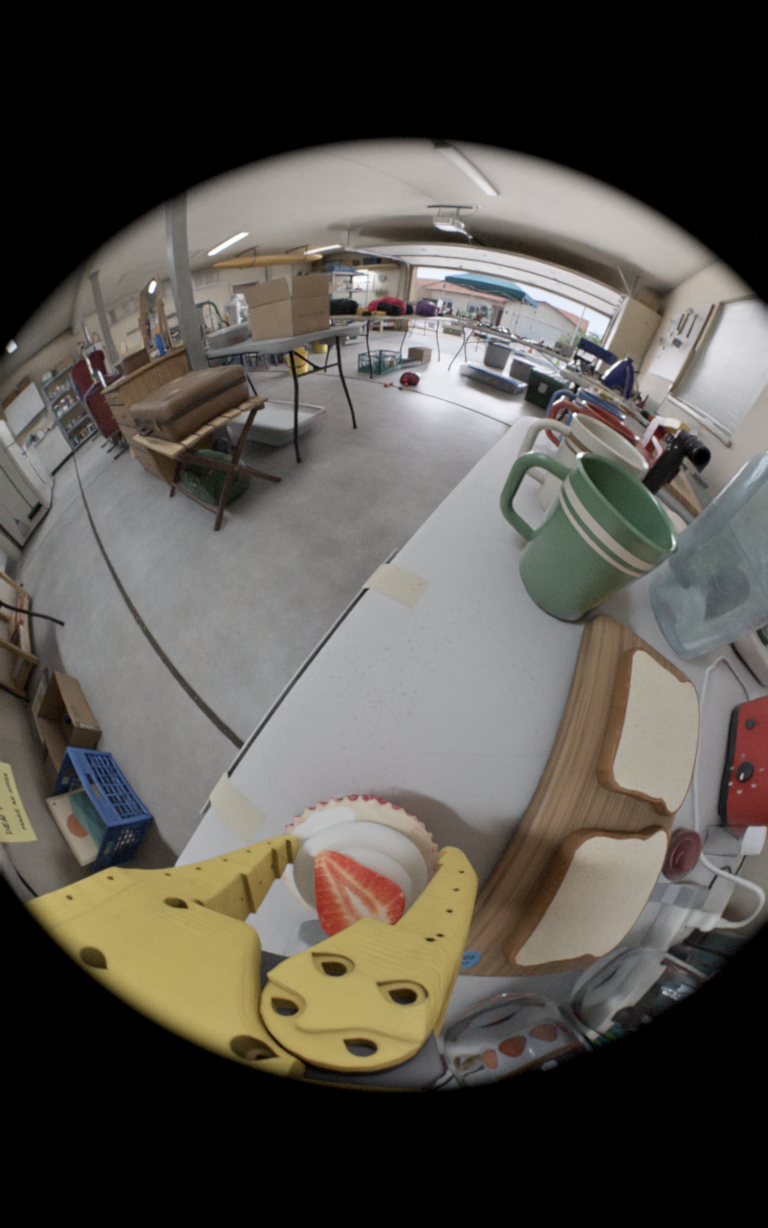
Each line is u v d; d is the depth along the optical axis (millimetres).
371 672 151
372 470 1344
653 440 348
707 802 107
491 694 151
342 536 1121
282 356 2460
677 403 756
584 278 1053
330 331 799
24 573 785
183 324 499
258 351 720
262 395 1892
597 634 155
